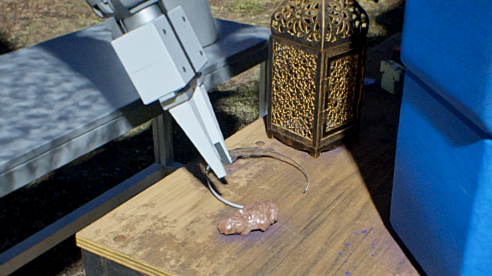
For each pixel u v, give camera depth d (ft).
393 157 3.464
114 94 4.088
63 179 7.093
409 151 2.524
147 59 2.385
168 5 4.686
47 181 7.004
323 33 3.101
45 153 3.533
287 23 3.234
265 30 5.297
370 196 3.115
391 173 3.313
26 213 6.525
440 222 2.347
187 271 2.589
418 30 2.286
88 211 5.704
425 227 2.471
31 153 3.440
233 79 9.767
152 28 2.340
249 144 3.557
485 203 2.073
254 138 3.621
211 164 2.661
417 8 2.275
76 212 5.686
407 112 2.505
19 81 4.238
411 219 2.585
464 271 2.231
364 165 3.380
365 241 2.794
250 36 5.153
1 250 5.930
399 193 2.667
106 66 4.509
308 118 3.364
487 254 2.150
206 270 2.597
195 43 2.723
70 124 3.701
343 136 3.527
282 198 3.081
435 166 2.331
